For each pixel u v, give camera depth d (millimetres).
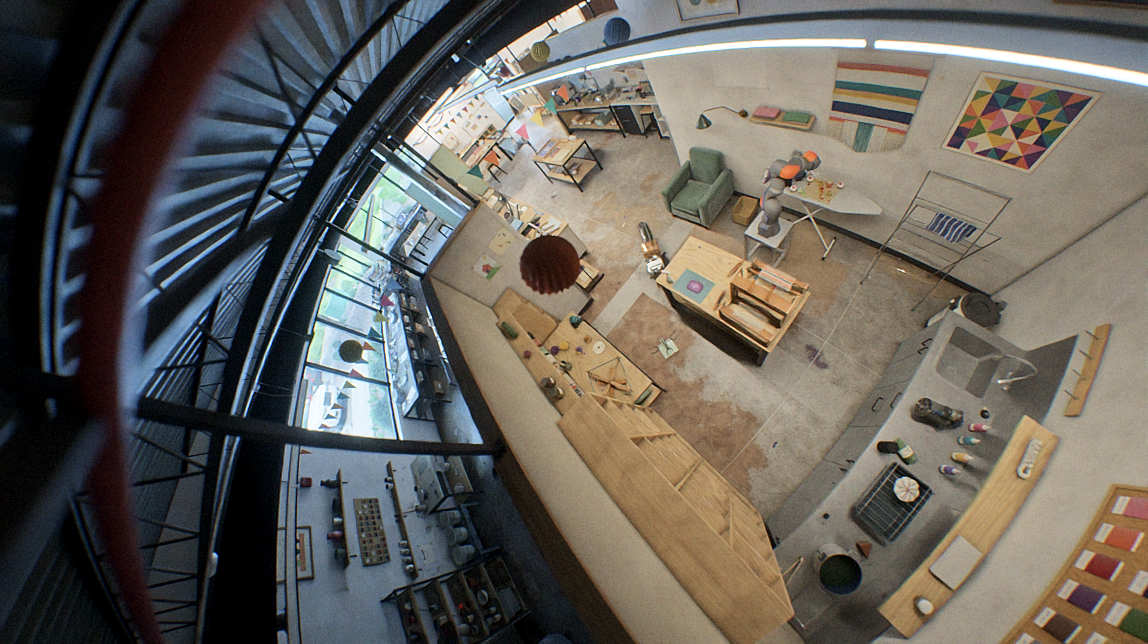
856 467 1215
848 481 1213
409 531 2988
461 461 4500
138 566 108
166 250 584
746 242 2627
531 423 1517
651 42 771
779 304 1733
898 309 1826
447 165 5698
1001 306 1028
